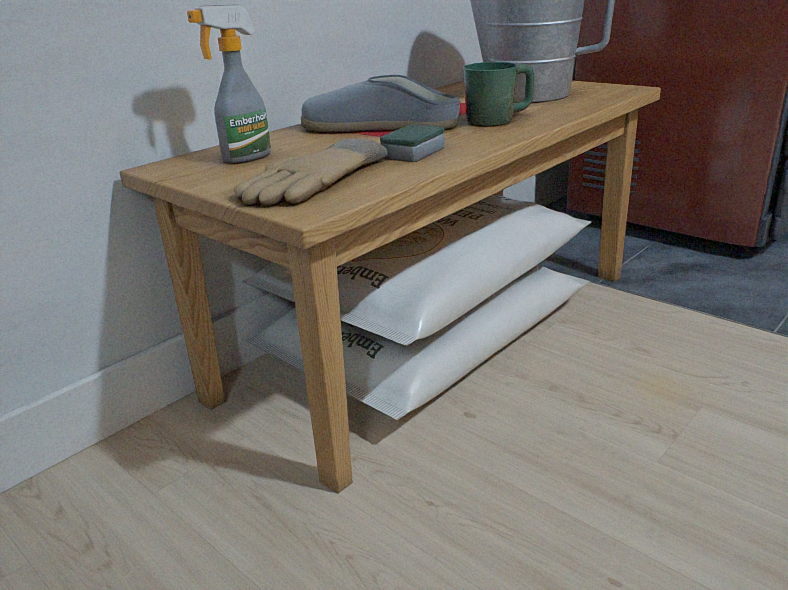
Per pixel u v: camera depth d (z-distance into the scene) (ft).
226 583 2.861
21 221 3.200
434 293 3.563
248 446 3.666
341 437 3.195
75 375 3.610
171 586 2.863
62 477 3.523
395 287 3.631
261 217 2.690
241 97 3.311
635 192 5.730
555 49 4.200
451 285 3.657
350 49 4.414
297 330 4.133
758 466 3.315
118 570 2.955
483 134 3.686
